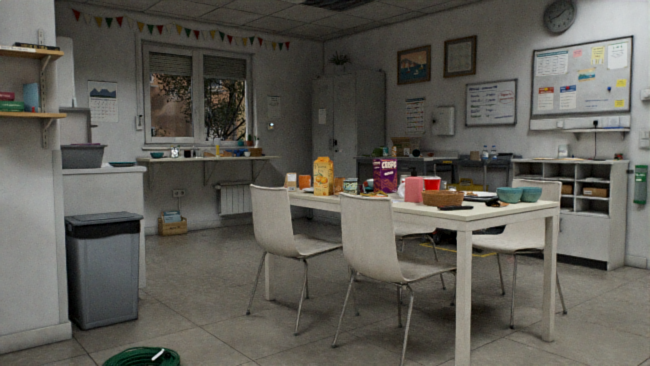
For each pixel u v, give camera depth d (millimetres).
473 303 3318
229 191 6383
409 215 2383
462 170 5585
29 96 2497
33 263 2618
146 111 5878
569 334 2771
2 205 2518
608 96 4364
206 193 6322
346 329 2861
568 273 4074
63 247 2700
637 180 4148
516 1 4992
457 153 5603
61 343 2676
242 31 6513
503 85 5136
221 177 6440
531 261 4497
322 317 3062
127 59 5634
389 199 2214
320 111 6691
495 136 5247
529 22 4898
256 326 2914
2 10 2473
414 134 6096
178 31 5971
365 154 6265
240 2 5327
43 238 2640
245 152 6181
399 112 6267
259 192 2918
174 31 5952
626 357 2470
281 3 5370
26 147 2569
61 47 4682
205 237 5739
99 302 2893
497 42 5175
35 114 2398
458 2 5364
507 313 3119
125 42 5611
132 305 3013
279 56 6888
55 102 2641
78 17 5285
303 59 7142
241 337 2748
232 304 3319
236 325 2932
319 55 7316
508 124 5125
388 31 6342
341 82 6336
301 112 7170
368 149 6293
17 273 2575
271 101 6844
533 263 4421
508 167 5030
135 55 5687
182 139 6171
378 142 6395
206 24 6199
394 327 2889
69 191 3109
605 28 4367
